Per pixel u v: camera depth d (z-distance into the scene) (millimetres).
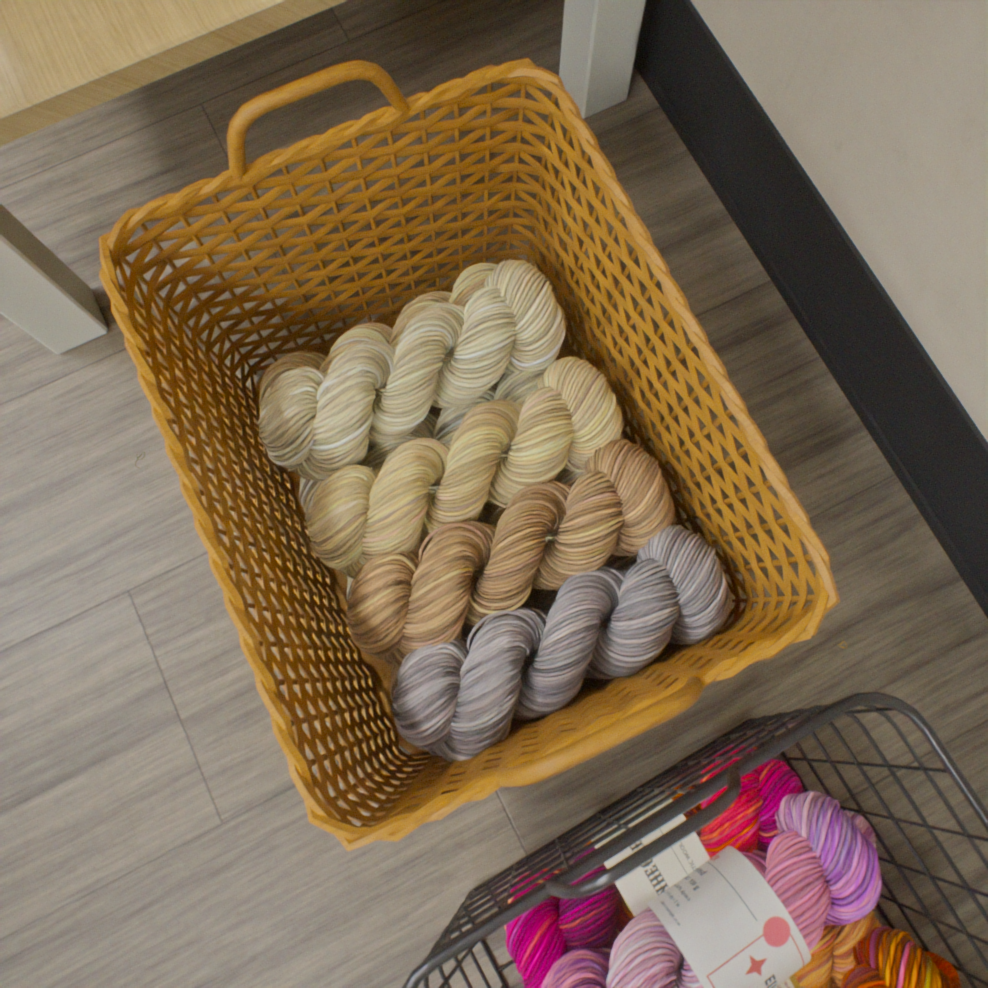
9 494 609
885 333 547
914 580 592
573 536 480
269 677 385
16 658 582
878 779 561
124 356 634
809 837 461
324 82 411
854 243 540
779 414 621
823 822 460
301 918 542
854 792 559
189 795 560
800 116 531
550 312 516
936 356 516
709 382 425
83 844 553
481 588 483
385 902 544
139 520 604
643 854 328
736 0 537
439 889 546
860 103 476
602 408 497
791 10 493
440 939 413
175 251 475
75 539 601
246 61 694
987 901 543
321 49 697
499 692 452
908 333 526
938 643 581
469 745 456
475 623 498
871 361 576
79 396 626
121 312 427
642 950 441
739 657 386
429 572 470
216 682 577
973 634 583
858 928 484
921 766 398
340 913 543
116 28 441
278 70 692
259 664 385
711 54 584
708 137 639
